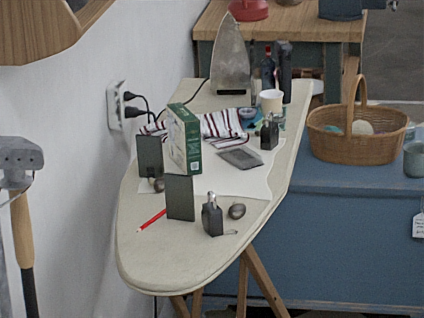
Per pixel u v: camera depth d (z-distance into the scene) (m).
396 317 3.394
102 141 2.636
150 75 3.106
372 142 3.161
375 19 6.388
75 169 2.427
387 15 6.453
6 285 1.685
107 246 2.712
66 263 2.384
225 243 2.122
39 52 1.908
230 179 2.395
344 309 3.274
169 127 2.481
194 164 2.413
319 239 3.203
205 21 3.686
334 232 3.185
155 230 2.186
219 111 2.730
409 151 3.139
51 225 2.274
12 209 1.740
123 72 2.810
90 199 2.551
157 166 2.394
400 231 3.145
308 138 3.420
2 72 1.971
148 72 3.081
